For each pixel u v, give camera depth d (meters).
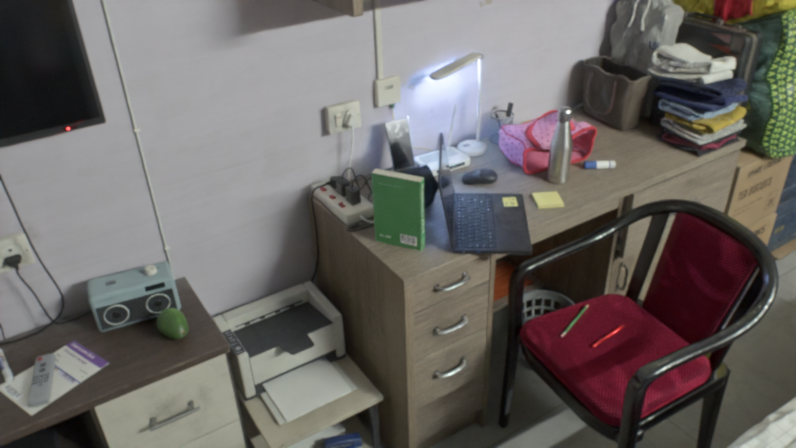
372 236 1.854
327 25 1.879
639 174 2.118
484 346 2.040
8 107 1.416
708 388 1.807
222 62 1.760
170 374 1.644
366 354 2.064
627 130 2.401
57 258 1.745
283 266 2.160
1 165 1.576
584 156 2.205
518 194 2.003
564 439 2.191
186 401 1.727
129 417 1.651
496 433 2.220
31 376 1.623
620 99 2.332
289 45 1.842
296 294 2.116
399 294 1.726
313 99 1.956
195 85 1.747
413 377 1.866
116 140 1.697
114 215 1.779
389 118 2.136
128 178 1.756
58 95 1.459
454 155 2.197
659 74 2.262
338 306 2.145
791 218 2.908
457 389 2.060
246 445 1.941
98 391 1.576
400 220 1.761
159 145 1.763
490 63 2.269
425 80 2.149
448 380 2.014
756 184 2.526
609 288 2.296
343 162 2.112
